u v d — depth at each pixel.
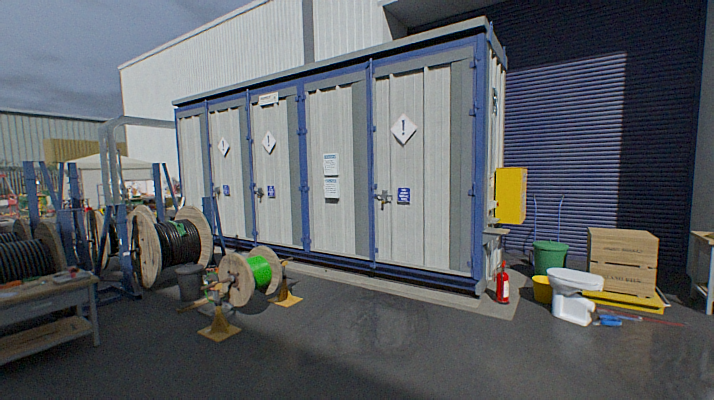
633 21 4.930
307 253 5.404
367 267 4.850
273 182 5.747
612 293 3.814
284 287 4.073
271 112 5.606
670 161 4.843
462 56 3.693
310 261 5.652
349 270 5.182
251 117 5.857
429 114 4.017
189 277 4.083
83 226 3.785
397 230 4.427
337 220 5.005
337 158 4.801
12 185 21.350
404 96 4.181
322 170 5.059
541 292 3.867
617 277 3.768
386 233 4.530
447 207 4.001
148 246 4.372
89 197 14.597
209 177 6.772
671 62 4.738
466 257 3.887
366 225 4.661
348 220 4.885
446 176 3.972
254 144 5.917
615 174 5.221
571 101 5.468
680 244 4.868
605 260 3.813
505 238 6.248
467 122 3.734
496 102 4.327
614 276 3.783
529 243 6.024
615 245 3.748
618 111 5.127
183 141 7.300
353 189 4.779
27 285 2.871
